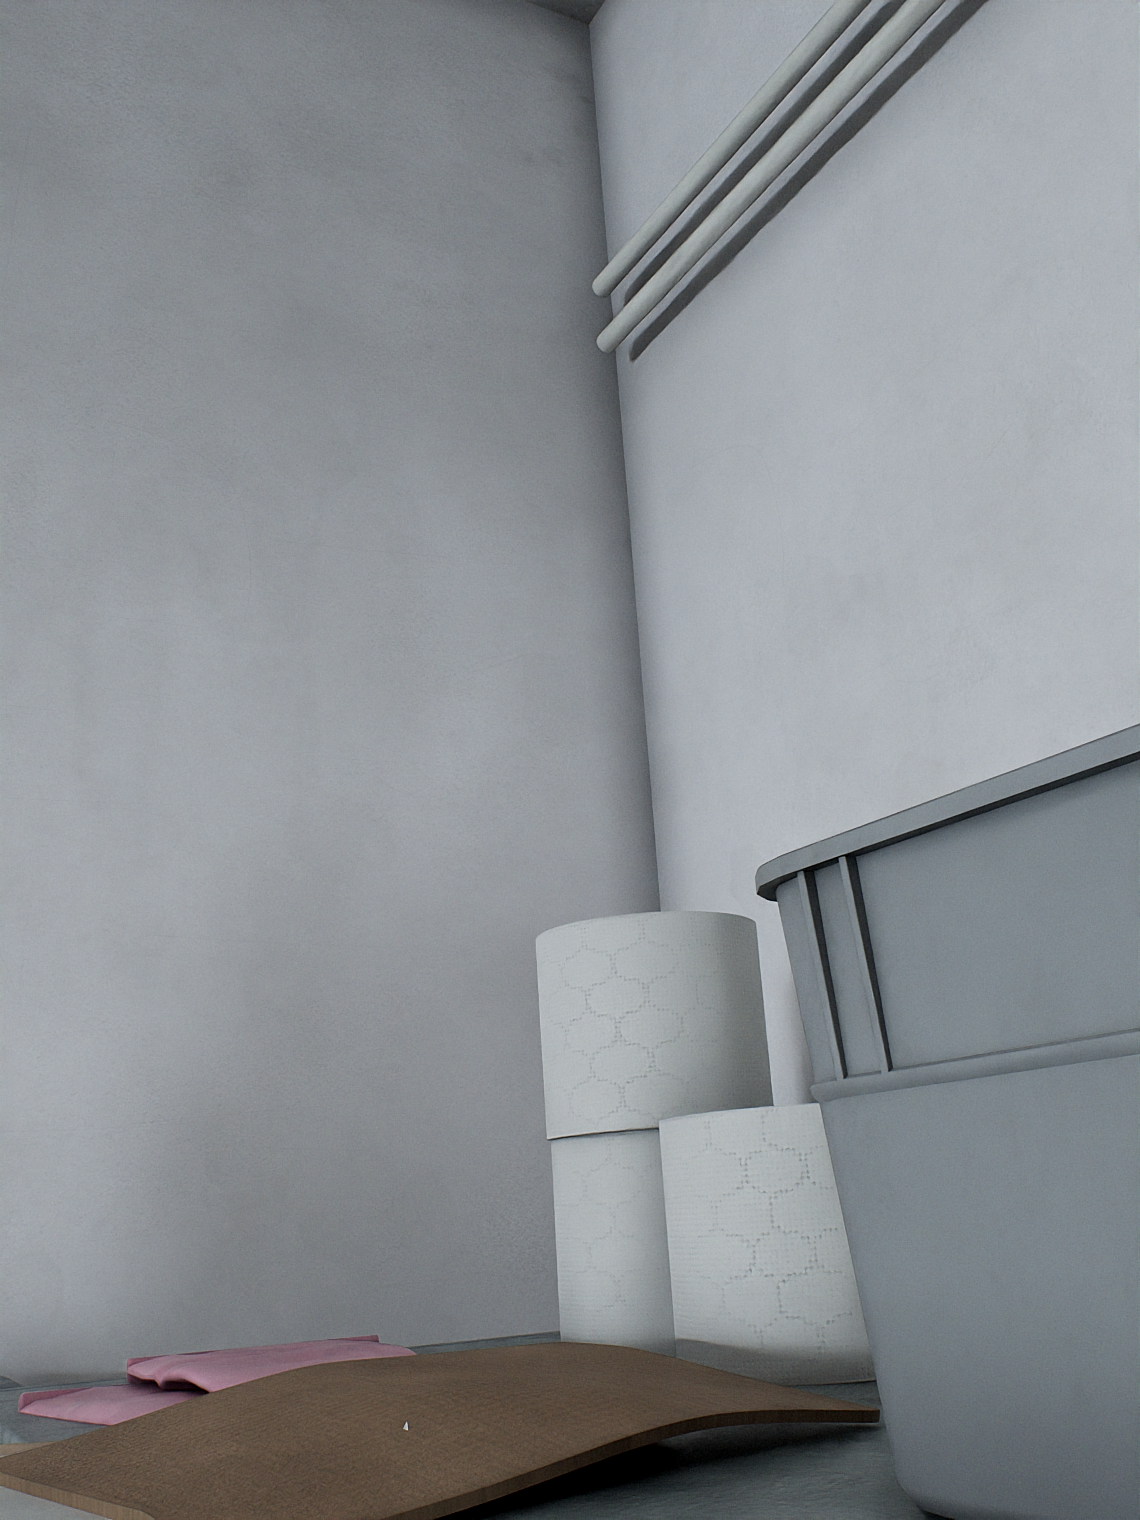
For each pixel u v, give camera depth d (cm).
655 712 104.9
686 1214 55.3
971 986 28.3
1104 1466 25.2
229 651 91.9
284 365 100.0
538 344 111.6
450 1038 91.5
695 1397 39.0
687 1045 65.5
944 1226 28.6
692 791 99.6
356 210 106.9
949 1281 28.5
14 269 92.4
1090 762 25.6
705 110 106.1
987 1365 27.6
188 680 90.0
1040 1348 26.5
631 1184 64.4
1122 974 25.3
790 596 91.6
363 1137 86.9
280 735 91.9
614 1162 65.0
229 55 105.5
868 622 84.5
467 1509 33.4
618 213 116.9
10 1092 78.2
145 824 86.1
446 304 108.4
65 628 87.2
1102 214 71.2
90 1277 77.5
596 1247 64.6
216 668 91.1
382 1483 32.7
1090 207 71.9
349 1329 83.2
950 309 80.5
